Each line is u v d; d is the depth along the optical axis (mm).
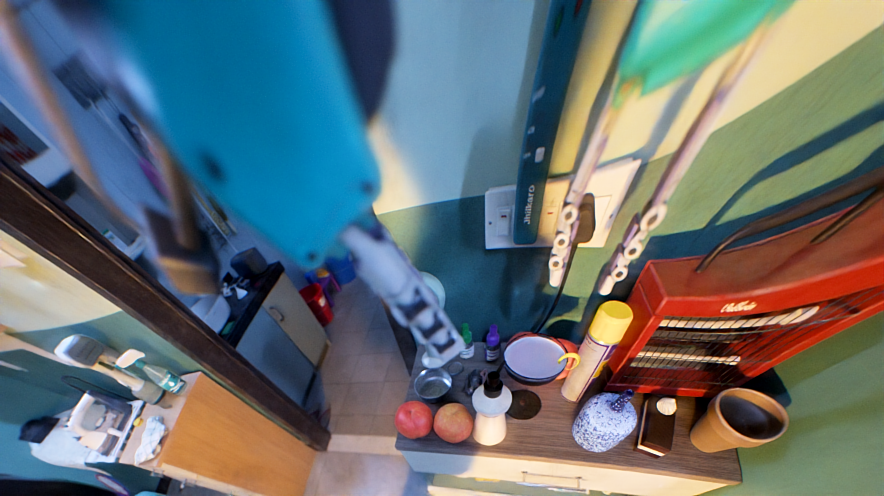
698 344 367
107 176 870
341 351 1897
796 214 211
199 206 1101
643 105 216
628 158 236
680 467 400
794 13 200
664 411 386
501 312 496
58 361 888
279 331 1407
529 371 375
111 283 514
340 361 1864
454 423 447
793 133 230
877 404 252
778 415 301
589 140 231
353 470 1547
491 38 201
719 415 319
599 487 559
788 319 275
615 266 200
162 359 794
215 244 1206
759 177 245
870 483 247
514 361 386
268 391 1111
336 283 2102
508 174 264
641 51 113
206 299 1112
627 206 269
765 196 255
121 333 662
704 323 268
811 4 199
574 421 449
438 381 564
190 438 860
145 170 921
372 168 62
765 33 118
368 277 107
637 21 111
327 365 1886
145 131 64
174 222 84
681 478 417
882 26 208
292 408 1274
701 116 130
